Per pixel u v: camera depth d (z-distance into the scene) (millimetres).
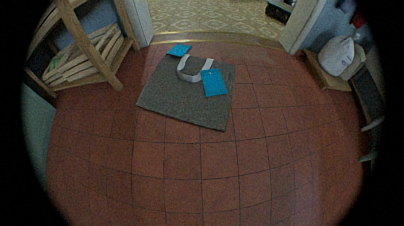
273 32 972
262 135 465
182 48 691
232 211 311
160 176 373
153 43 751
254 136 463
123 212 267
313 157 397
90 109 483
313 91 610
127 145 419
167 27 881
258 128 480
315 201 268
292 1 933
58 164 272
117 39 531
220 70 617
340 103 581
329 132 458
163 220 280
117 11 443
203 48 725
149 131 457
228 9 1207
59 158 295
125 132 445
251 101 545
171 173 383
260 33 911
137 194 324
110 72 436
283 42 824
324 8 325
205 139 454
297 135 461
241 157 421
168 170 388
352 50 294
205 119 485
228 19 1011
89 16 381
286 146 437
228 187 363
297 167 383
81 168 319
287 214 270
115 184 327
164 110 497
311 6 381
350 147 378
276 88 594
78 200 217
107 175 339
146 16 623
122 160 385
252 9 1349
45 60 362
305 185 331
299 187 332
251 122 494
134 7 452
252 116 508
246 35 855
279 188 345
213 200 337
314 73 682
